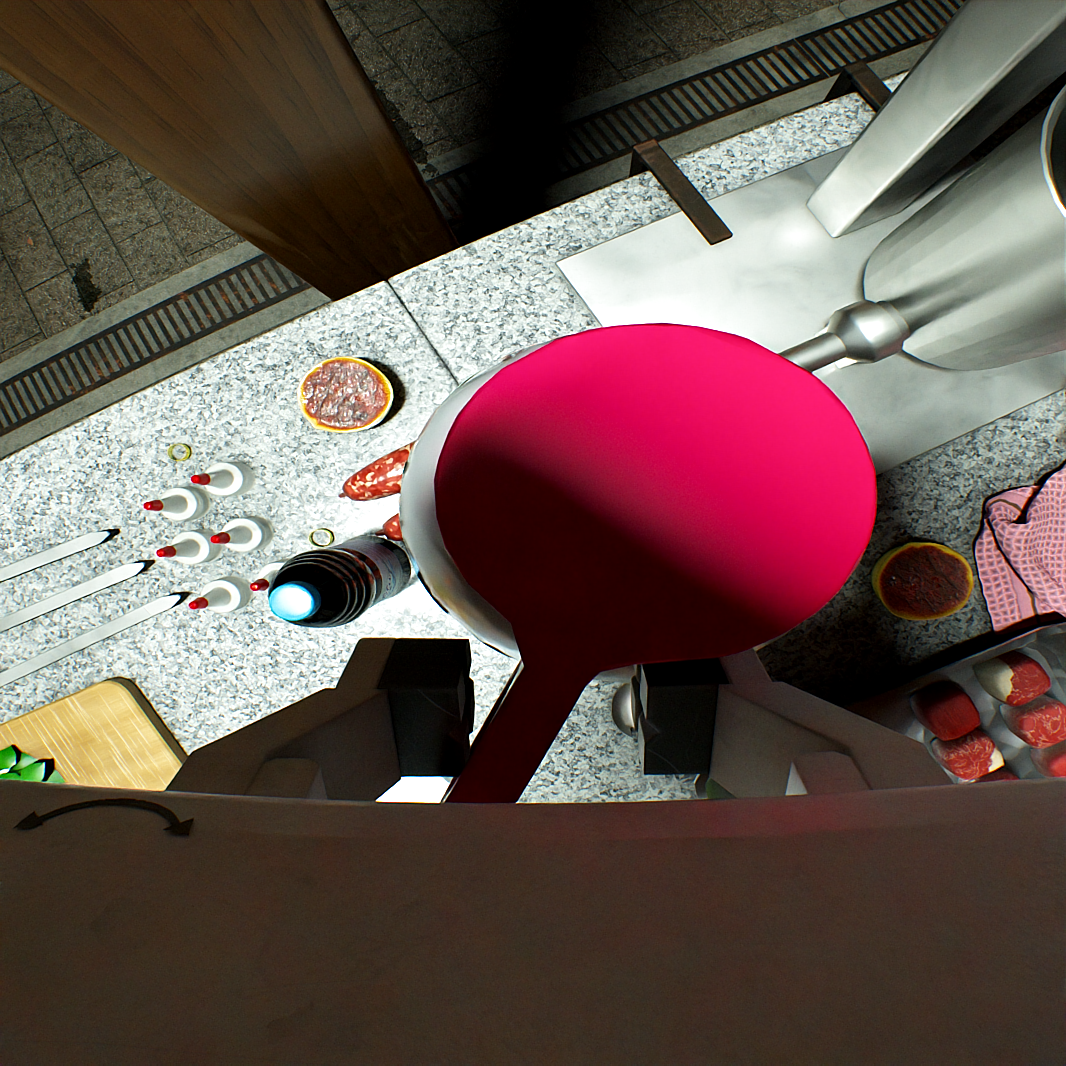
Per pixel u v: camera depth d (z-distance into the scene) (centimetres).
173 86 35.4
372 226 62.7
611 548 8.4
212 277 154.8
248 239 56.0
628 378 8.7
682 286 55.0
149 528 58.5
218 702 57.0
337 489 57.3
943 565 50.0
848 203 48.6
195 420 58.8
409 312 58.1
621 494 8.5
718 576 8.3
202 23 31.9
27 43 28.6
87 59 31.0
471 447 8.7
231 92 37.8
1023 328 36.0
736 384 8.6
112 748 55.9
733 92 147.5
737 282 54.6
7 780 6.2
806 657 53.1
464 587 11.6
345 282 72.9
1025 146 28.9
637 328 8.8
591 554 8.4
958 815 5.3
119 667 58.0
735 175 56.2
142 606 56.2
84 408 155.7
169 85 35.2
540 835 5.4
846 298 53.8
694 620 8.2
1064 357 51.9
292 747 7.9
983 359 43.5
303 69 38.4
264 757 7.6
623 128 149.1
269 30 34.2
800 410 8.5
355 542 52.0
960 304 38.0
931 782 6.6
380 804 6.0
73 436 59.7
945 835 5.1
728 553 8.3
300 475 57.6
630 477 8.5
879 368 53.2
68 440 59.7
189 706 57.2
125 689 56.3
